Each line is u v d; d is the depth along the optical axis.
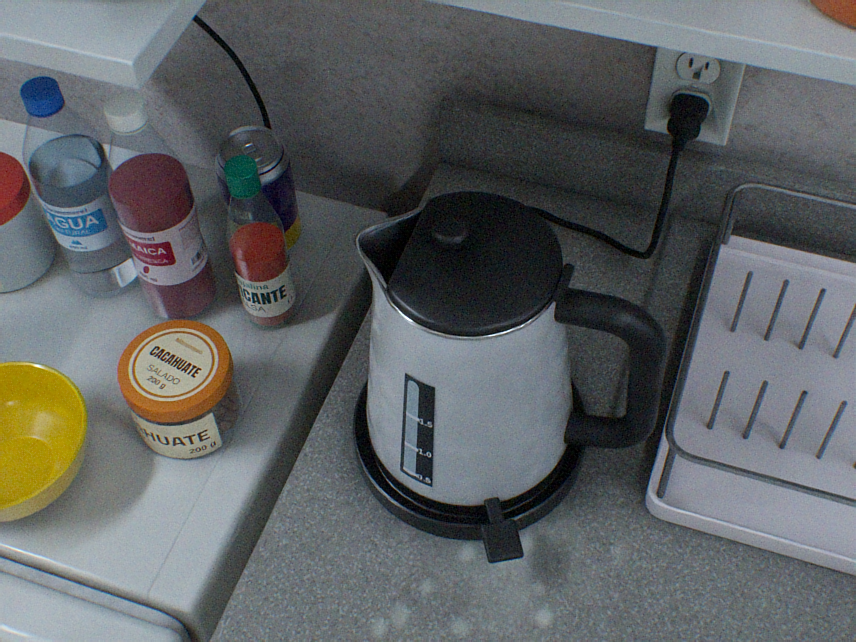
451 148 1.070
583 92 1.014
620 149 1.000
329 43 1.071
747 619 0.806
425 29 1.019
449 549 0.844
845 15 0.614
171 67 1.171
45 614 0.878
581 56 0.984
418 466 0.808
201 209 1.126
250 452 0.957
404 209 1.220
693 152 0.989
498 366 0.721
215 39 1.051
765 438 0.891
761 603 0.813
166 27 0.595
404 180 1.185
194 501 0.930
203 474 0.945
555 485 0.853
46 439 0.959
